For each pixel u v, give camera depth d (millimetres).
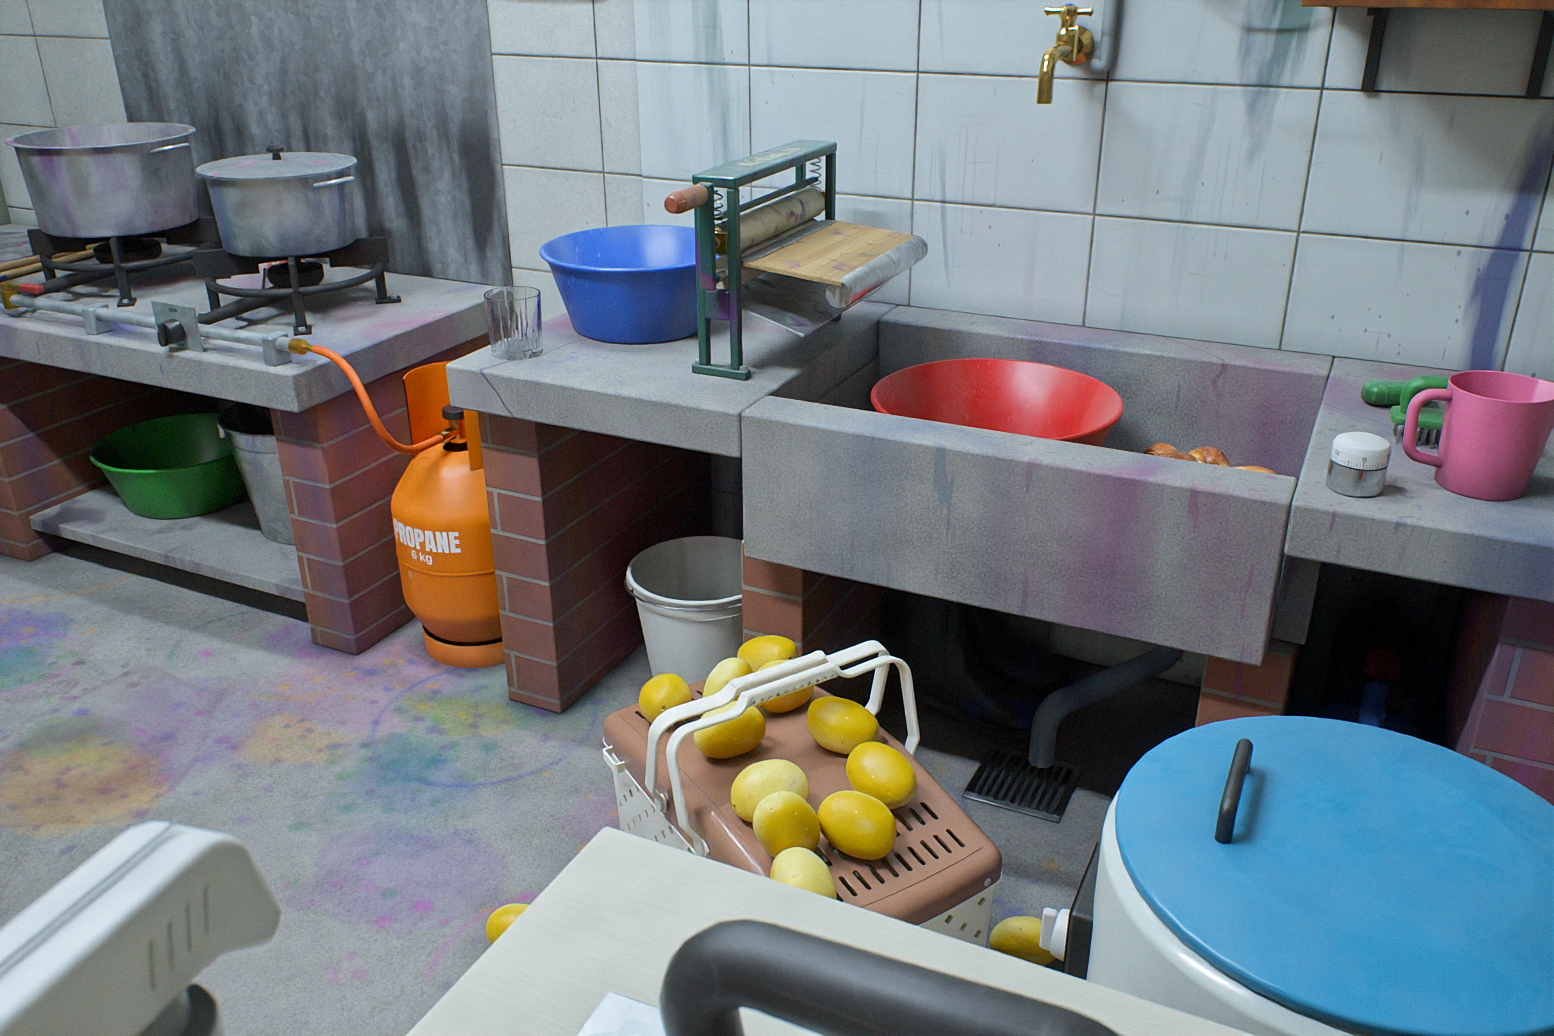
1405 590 2022
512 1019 533
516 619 2136
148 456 2826
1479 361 1840
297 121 2642
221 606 2535
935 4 1984
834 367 1999
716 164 2253
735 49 2156
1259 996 808
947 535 1656
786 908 593
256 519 2668
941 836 1407
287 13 2548
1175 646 1575
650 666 2224
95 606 2539
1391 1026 768
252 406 2614
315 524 2267
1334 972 801
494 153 2458
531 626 2127
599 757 2064
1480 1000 780
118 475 2600
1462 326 1833
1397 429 1611
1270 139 1849
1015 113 1993
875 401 1842
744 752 1497
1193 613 1548
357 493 2281
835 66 2091
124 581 2635
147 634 2436
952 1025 345
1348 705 1809
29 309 2443
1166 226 1959
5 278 2635
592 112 2336
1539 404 1385
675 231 2176
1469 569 1388
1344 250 1862
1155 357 1954
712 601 2055
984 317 2130
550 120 2381
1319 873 874
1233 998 814
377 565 2363
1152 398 1980
